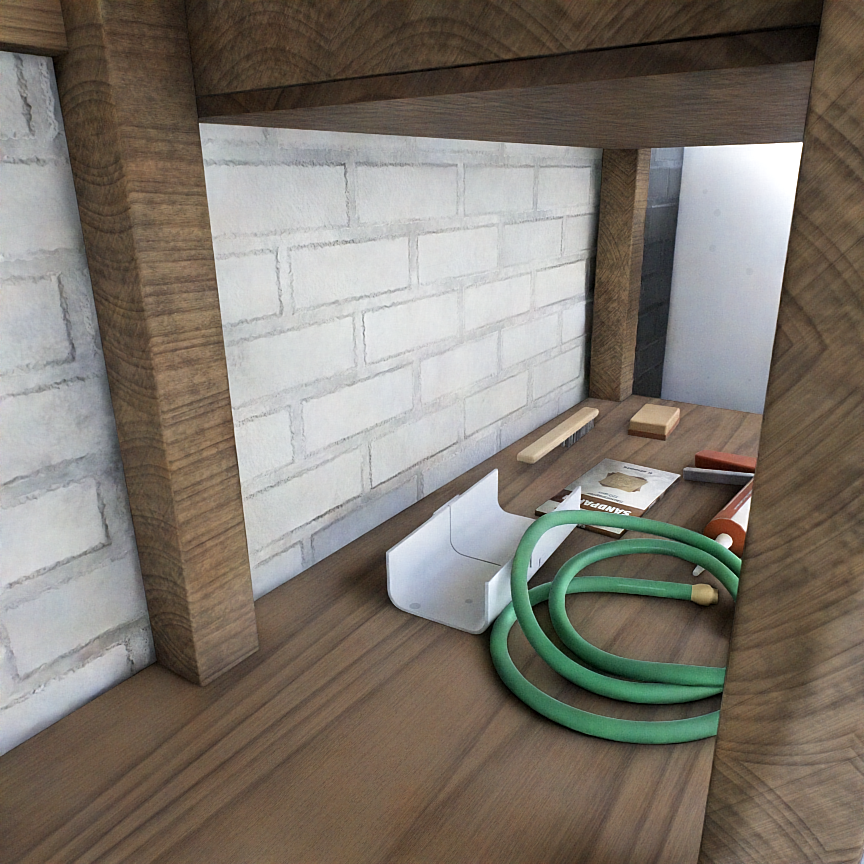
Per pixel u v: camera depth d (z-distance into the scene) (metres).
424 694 0.632
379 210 0.865
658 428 1.228
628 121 0.643
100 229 0.534
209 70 0.520
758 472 0.309
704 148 1.411
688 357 1.546
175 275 0.546
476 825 0.503
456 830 0.500
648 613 0.744
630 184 1.308
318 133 0.761
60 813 0.518
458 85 0.412
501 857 0.479
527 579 0.779
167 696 0.635
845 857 0.336
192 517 0.601
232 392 0.727
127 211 0.509
